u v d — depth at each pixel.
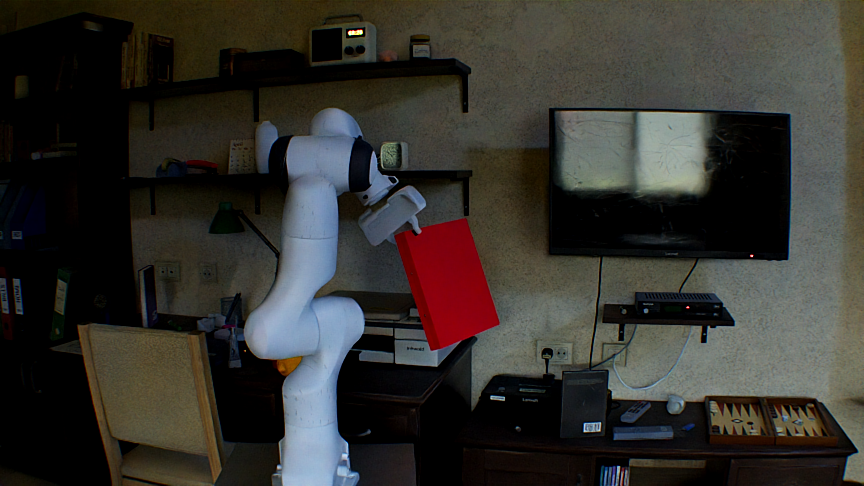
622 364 2.219
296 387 1.340
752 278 2.076
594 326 2.129
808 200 1.993
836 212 1.969
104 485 2.096
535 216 2.249
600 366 2.249
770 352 2.083
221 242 2.580
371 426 1.771
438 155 2.311
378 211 1.827
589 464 1.871
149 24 2.566
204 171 2.565
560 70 2.167
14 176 2.824
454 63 2.032
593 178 1.974
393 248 2.394
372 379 1.859
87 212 2.407
